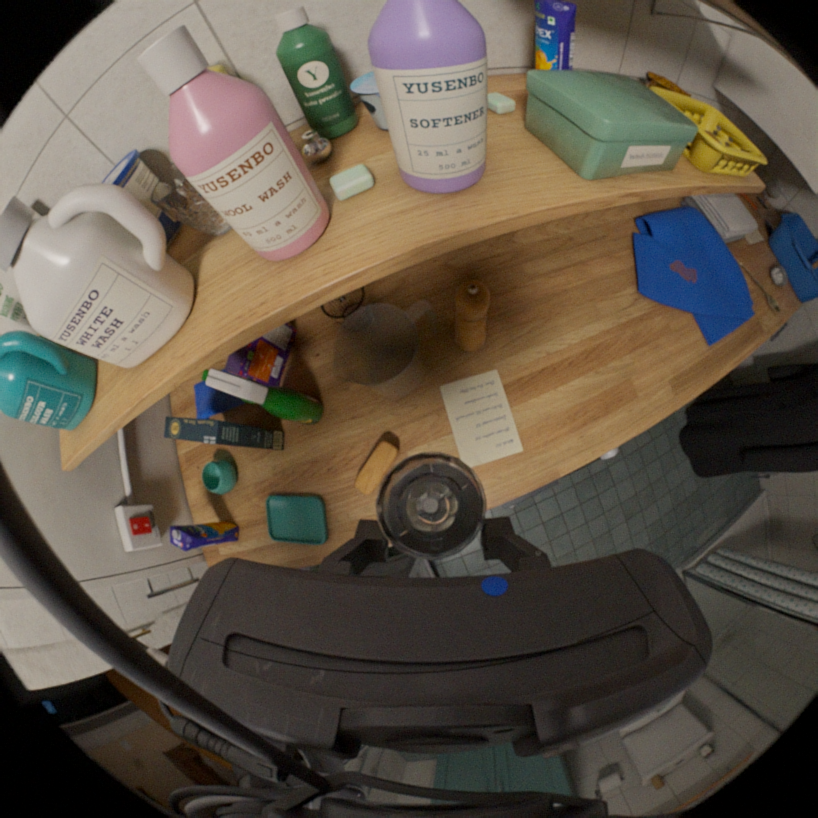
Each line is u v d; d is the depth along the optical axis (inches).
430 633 3.17
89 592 13.38
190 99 3.14
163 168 9.31
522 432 20.12
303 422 20.32
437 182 8.34
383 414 21.49
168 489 20.34
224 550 20.63
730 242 20.90
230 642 2.70
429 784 28.03
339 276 8.76
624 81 6.53
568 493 50.84
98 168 6.22
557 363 20.78
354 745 2.13
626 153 7.30
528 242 23.09
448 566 50.64
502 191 8.83
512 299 22.17
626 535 47.31
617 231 22.50
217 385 13.78
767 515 38.46
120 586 18.25
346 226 9.19
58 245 3.39
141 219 5.43
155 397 9.51
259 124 4.66
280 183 6.38
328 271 8.86
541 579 3.87
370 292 23.66
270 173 5.92
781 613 11.83
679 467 48.27
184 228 10.87
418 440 20.84
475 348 20.97
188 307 9.09
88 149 4.77
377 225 9.03
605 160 7.61
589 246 22.45
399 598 3.75
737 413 34.82
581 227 22.93
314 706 2.02
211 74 3.05
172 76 2.33
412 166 7.91
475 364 21.46
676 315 20.28
